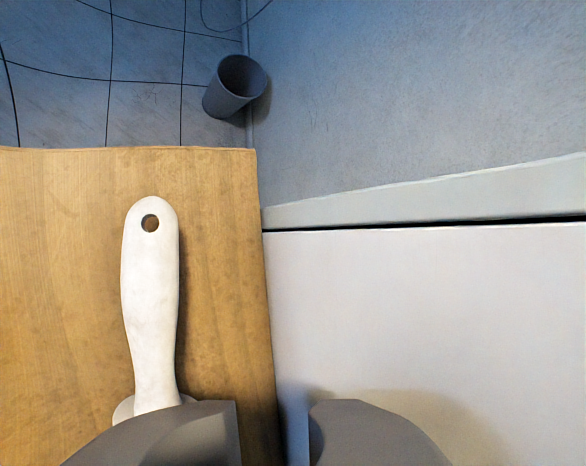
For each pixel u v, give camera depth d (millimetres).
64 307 122
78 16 784
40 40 733
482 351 68
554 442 56
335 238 127
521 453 61
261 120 1049
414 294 91
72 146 791
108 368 133
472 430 70
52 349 117
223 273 174
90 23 801
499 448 64
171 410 70
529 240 56
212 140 1079
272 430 191
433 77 437
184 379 158
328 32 662
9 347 108
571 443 54
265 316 189
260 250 188
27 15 723
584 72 282
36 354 113
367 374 113
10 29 704
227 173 175
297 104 836
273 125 974
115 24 842
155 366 117
